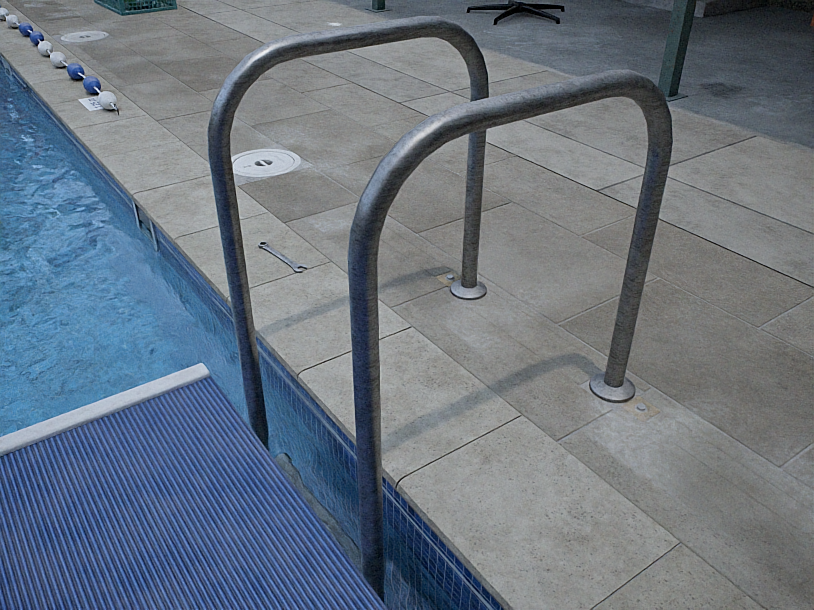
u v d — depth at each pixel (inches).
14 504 57.38
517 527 50.09
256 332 70.71
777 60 155.12
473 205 70.05
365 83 140.73
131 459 61.53
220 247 84.40
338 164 105.84
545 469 54.69
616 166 105.10
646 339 68.88
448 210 92.72
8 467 60.76
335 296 75.34
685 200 95.23
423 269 80.20
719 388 62.75
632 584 46.26
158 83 140.80
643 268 55.29
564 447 56.73
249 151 110.21
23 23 172.78
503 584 46.26
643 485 53.34
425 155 37.60
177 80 142.54
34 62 154.04
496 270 79.85
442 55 158.83
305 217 91.33
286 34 175.89
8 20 179.89
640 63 153.11
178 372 70.54
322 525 55.61
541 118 123.11
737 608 44.82
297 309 73.26
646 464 55.13
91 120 122.40
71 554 53.37
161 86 139.10
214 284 77.92
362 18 191.46
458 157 108.18
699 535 49.51
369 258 38.49
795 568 47.27
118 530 55.22
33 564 52.64
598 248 84.12
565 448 56.65
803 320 71.55
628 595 45.59
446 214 91.73
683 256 82.56
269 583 51.29
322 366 65.39
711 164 105.73
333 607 49.69
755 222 89.78
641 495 52.53
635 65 151.77
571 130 118.05
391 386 63.00
